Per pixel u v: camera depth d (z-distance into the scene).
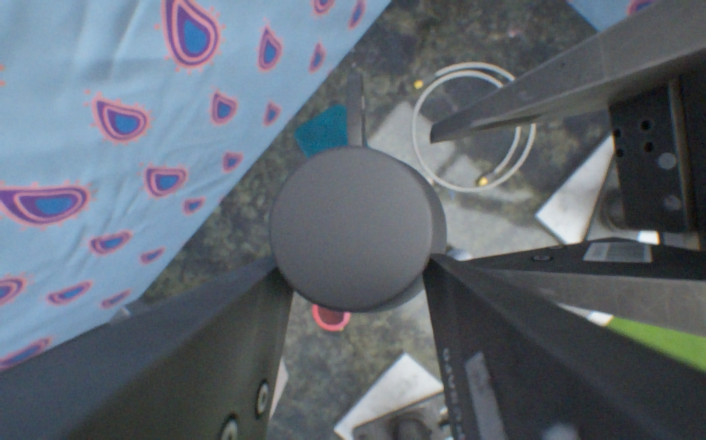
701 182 0.087
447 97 0.438
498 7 0.428
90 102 0.180
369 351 0.464
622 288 0.079
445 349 0.072
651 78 0.080
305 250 0.067
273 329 0.072
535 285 0.096
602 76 0.075
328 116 0.421
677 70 0.077
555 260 0.103
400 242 0.065
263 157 0.450
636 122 0.101
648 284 0.075
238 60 0.260
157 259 0.423
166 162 0.281
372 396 0.453
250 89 0.306
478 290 0.055
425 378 0.449
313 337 0.465
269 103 0.360
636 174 0.105
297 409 0.473
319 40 0.348
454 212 0.448
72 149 0.192
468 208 0.447
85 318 0.375
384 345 0.463
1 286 0.227
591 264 0.092
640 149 0.101
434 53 0.434
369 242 0.066
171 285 0.465
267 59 0.293
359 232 0.066
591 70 0.076
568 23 0.427
